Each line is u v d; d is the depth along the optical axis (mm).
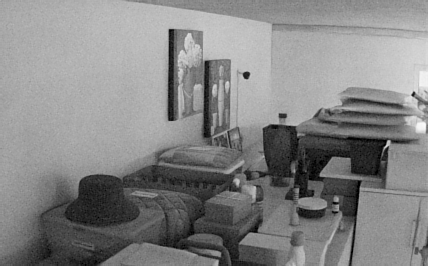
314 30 4526
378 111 2424
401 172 2265
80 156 2085
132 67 2431
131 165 2495
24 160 1748
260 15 3398
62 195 1979
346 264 2274
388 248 2315
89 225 1724
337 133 2485
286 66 5652
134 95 2472
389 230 2304
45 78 1830
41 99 1818
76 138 2050
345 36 5370
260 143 4358
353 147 2485
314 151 3158
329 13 2842
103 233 1689
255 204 2168
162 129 2782
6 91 1632
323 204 2091
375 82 5322
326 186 2538
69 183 2021
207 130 3312
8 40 1614
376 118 2437
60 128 1943
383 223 2310
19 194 1729
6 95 1634
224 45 3562
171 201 2088
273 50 5679
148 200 2093
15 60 1660
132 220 1797
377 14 2634
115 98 2312
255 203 2167
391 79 5254
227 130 3752
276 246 1775
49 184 1896
